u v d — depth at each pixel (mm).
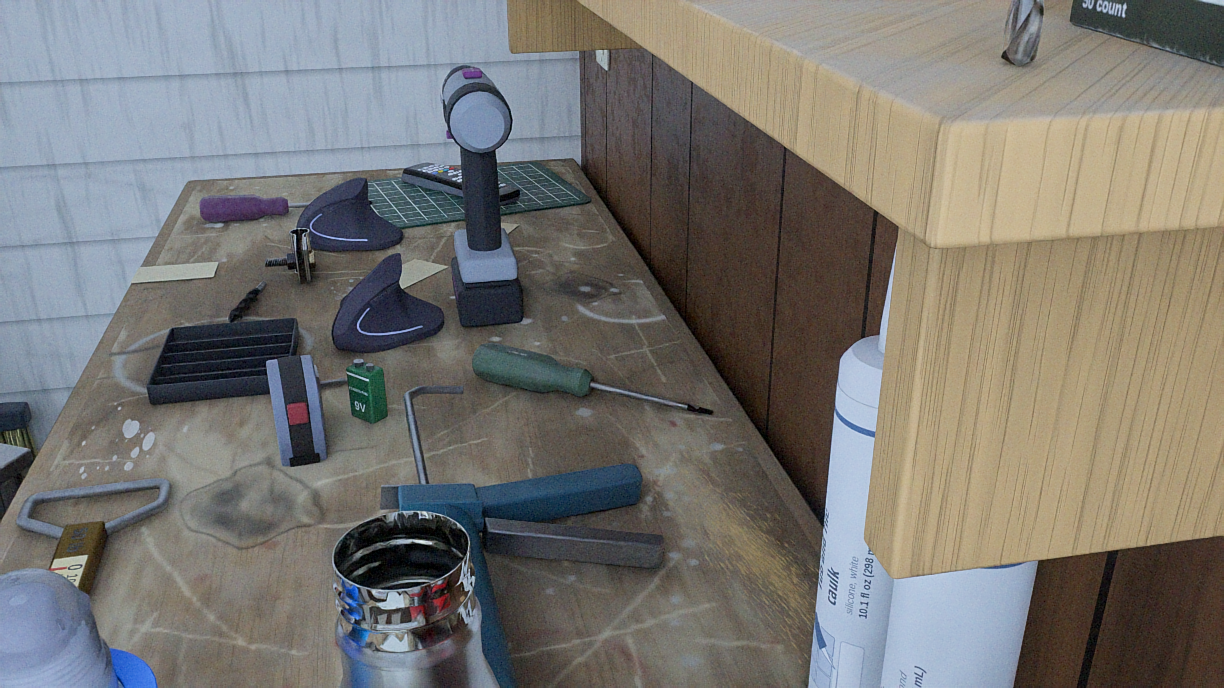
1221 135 165
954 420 266
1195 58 201
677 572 682
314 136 1545
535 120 1598
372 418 859
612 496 737
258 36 1475
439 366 959
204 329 1003
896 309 266
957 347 257
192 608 654
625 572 683
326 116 1537
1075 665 480
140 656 615
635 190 1281
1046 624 500
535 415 874
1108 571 451
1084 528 289
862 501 478
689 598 659
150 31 1446
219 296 1114
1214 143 166
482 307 1026
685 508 749
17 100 1449
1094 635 464
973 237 164
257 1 1456
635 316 1058
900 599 409
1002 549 287
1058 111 162
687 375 938
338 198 1225
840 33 233
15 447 976
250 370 925
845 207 683
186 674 601
